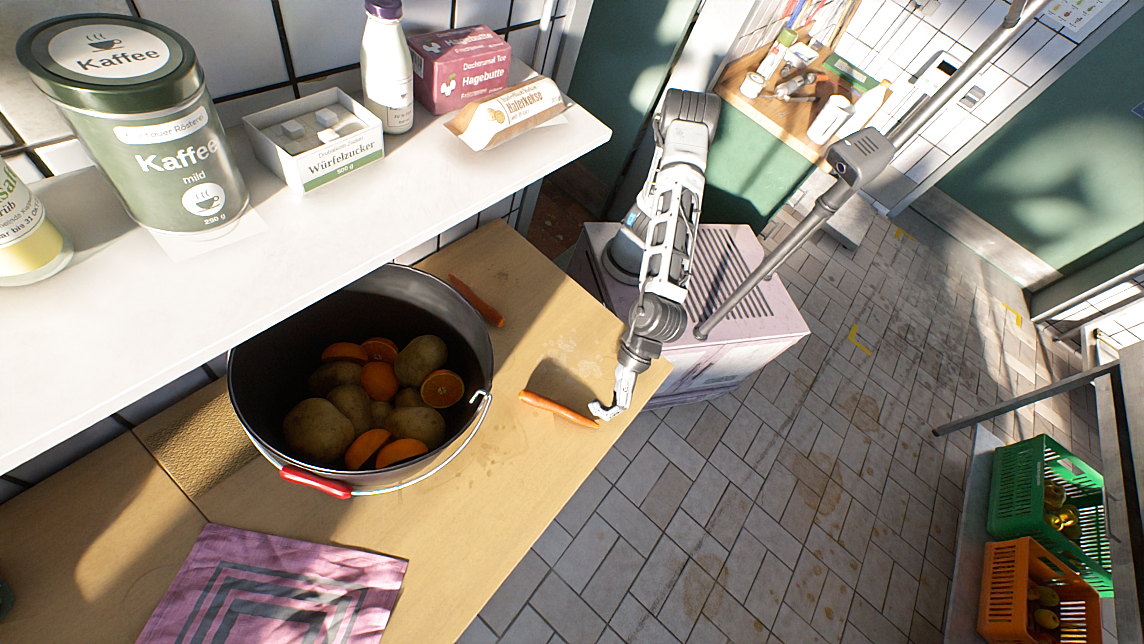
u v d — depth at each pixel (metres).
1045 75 2.638
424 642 0.662
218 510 0.673
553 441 0.881
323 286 0.457
